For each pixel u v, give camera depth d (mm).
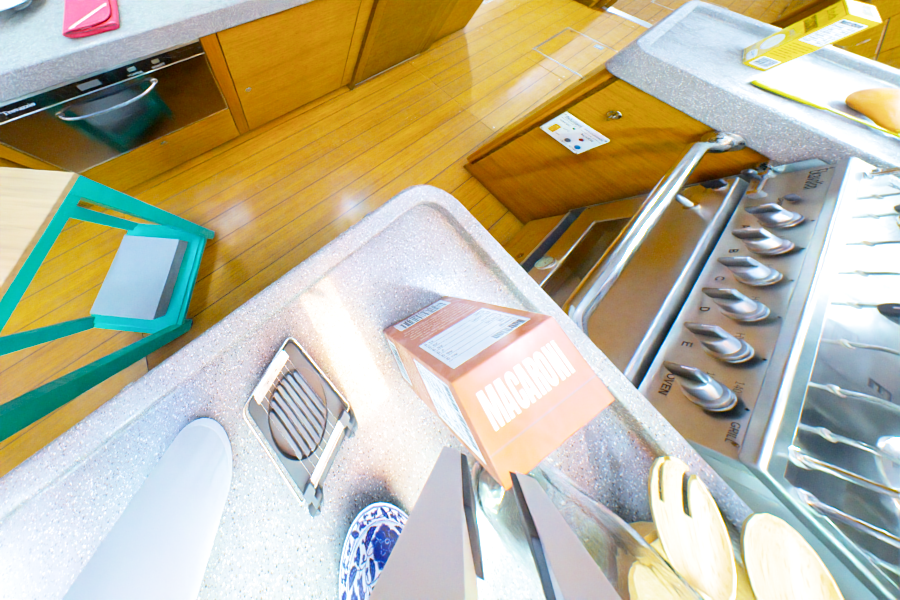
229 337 322
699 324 376
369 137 1570
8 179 441
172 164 1336
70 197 448
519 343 206
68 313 1044
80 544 250
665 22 756
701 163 688
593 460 284
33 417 407
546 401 187
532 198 1165
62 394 456
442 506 61
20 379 929
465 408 185
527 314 235
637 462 283
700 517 230
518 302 368
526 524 61
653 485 234
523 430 179
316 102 1736
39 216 405
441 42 2146
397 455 285
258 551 249
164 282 912
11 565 243
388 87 1827
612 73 755
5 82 638
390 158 1485
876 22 539
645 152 774
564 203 1050
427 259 402
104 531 255
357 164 1460
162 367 305
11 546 249
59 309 1052
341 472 278
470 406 185
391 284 381
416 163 1467
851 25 560
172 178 1399
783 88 613
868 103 568
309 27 1112
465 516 63
